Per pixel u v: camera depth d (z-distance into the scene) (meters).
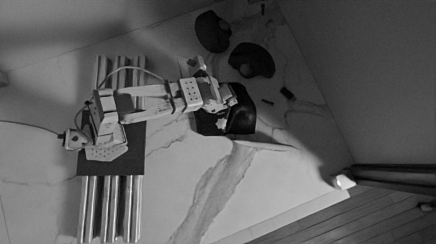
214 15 0.599
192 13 0.653
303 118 0.604
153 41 0.634
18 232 0.536
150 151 0.578
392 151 0.453
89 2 0.498
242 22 0.651
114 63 0.587
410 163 0.422
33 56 0.588
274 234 1.291
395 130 0.427
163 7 0.597
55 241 0.534
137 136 0.548
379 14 0.373
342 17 0.450
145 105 0.593
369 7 0.386
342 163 0.585
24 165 0.564
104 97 0.317
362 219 1.318
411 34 0.337
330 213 1.320
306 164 0.582
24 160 0.566
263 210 0.559
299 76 0.625
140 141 0.546
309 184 0.573
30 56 0.585
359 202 1.335
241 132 0.590
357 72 0.465
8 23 0.476
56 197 0.552
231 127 0.592
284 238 1.288
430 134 0.366
